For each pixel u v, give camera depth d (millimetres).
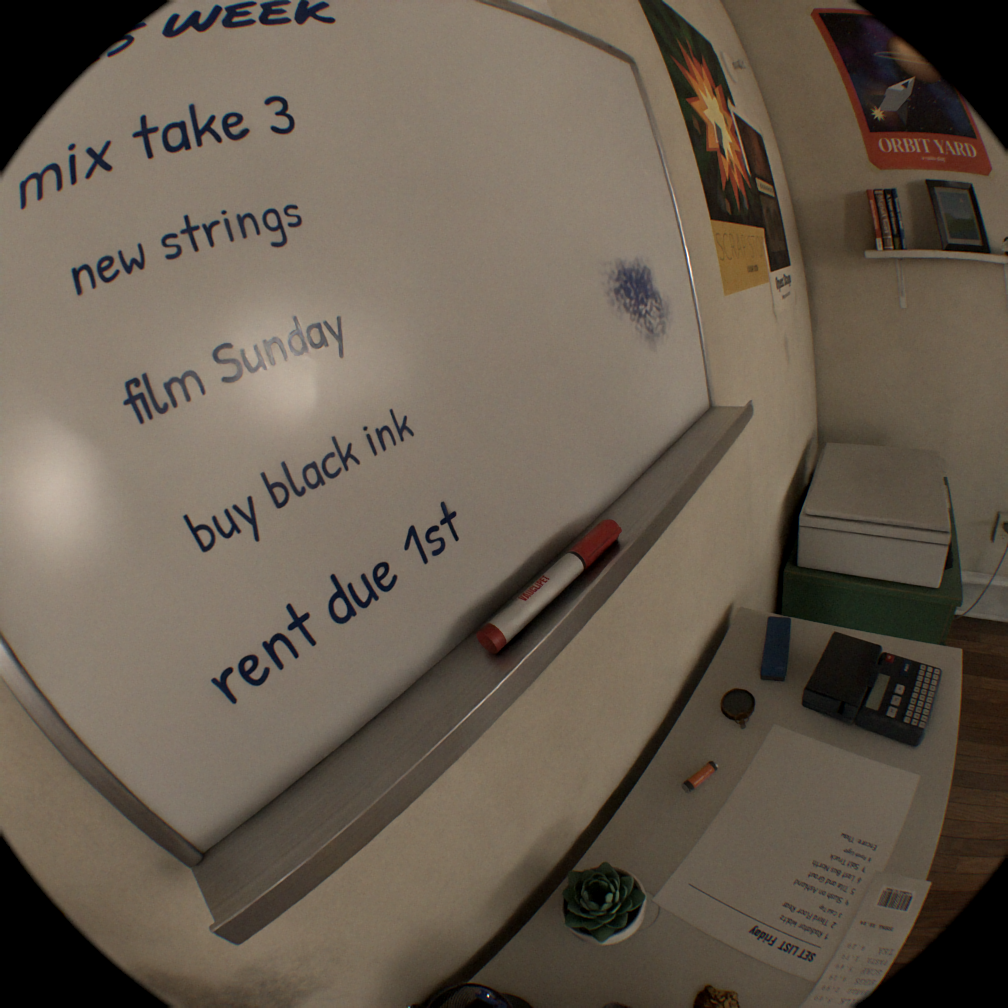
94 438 132
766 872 346
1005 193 556
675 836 426
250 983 175
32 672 113
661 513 348
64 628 125
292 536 200
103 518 138
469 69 230
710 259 563
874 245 987
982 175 591
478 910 346
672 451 461
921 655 493
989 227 674
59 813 116
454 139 233
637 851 424
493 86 246
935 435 1107
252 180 159
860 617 908
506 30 244
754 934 289
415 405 242
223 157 146
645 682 523
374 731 231
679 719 574
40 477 117
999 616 1090
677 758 520
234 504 179
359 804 188
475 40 227
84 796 129
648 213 406
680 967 285
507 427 294
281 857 163
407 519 246
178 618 163
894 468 939
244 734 185
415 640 257
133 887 137
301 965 209
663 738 603
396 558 243
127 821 144
